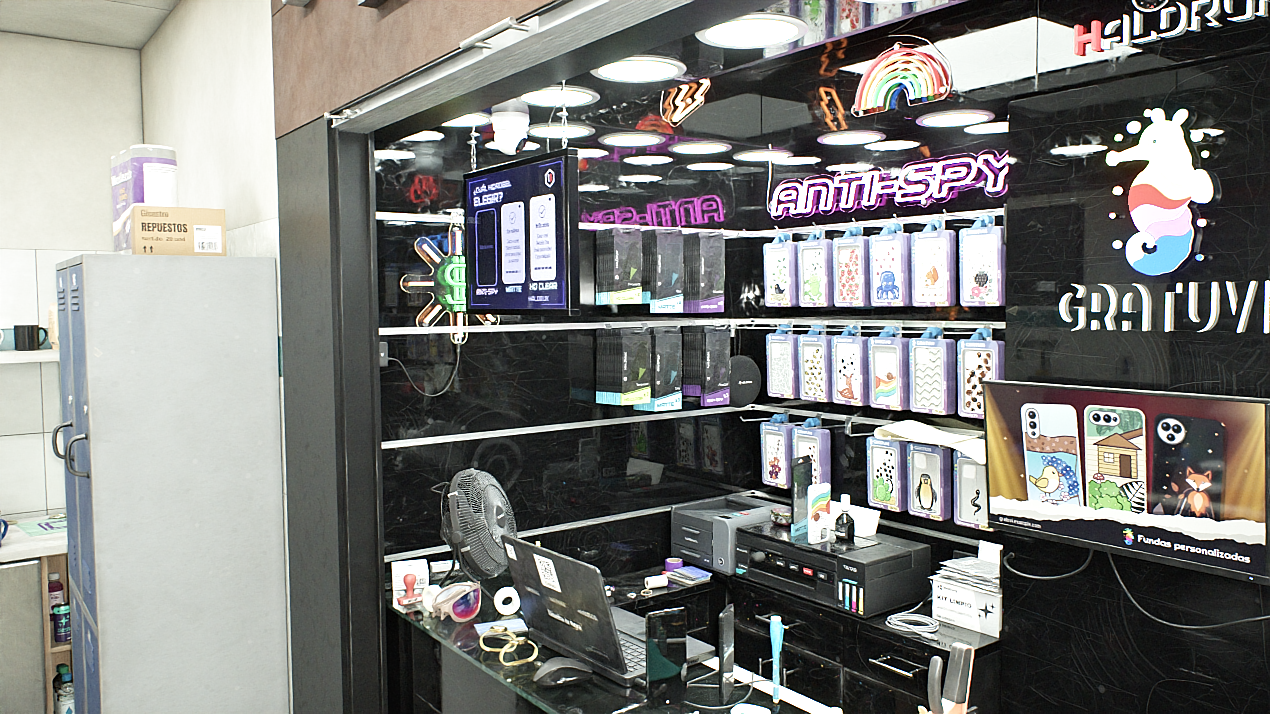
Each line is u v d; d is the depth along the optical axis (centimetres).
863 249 264.4
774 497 305.7
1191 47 179.7
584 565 161.2
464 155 244.1
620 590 264.2
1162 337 186.0
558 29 127.2
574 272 181.0
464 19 146.5
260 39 238.2
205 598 226.4
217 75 274.8
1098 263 195.6
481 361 249.4
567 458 267.1
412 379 237.8
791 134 263.8
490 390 251.3
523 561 179.4
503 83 171.4
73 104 358.0
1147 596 190.3
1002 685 217.5
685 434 293.4
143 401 216.6
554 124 237.3
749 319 308.3
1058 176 201.8
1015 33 208.5
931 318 253.5
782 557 253.6
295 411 225.8
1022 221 208.9
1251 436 165.8
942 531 253.4
